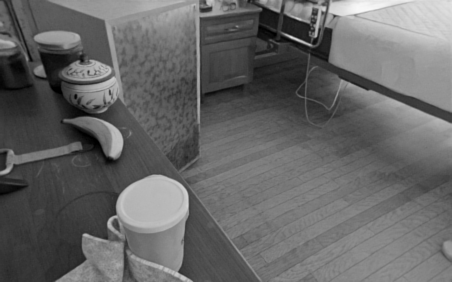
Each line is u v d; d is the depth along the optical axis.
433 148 2.092
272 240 1.464
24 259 0.438
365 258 1.420
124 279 0.411
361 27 1.826
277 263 1.374
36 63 0.924
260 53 2.850
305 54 2.190
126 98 1.276
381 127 2.271
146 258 0.379
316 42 2.096
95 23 1.126
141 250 0.372
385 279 1.350
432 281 1.361
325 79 2.888
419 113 2.439
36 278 0.417
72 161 0.595
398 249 1.469
